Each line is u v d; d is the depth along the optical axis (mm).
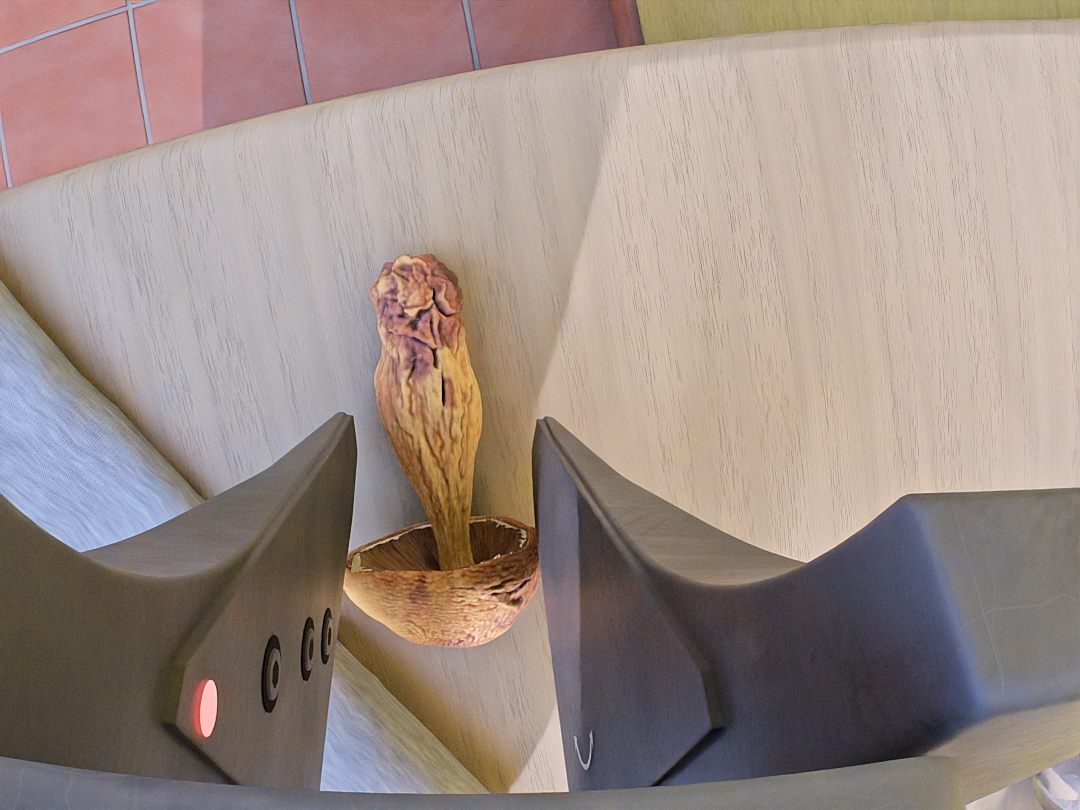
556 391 158
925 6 377
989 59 155
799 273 159
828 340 163
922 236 161
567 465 115
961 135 158
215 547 75
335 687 151
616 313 156
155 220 143
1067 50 157
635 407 160
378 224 148
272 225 146
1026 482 176
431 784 154
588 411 159
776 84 152
